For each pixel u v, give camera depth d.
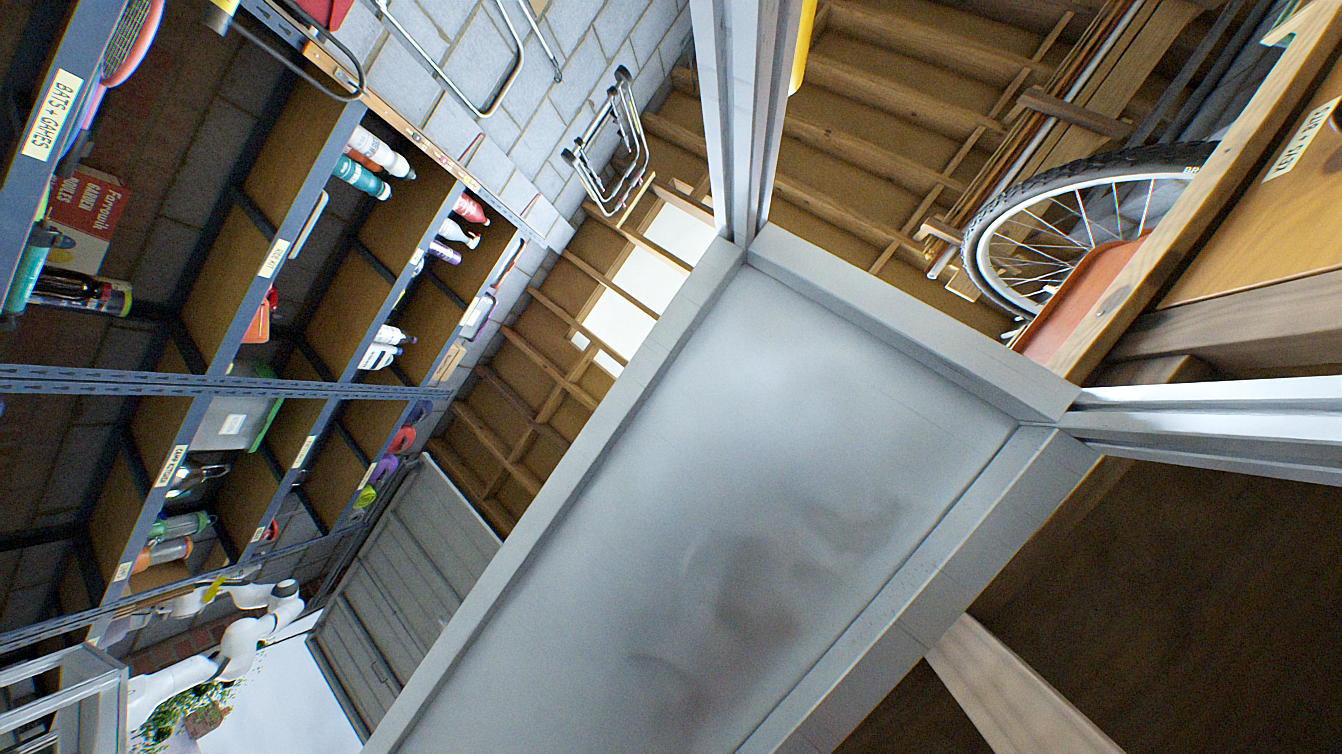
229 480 1.544
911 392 0.305
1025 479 0.246
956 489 0.288
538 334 2.535
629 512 0.377
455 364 1.829
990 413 0.285
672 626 0.352
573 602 0.388
